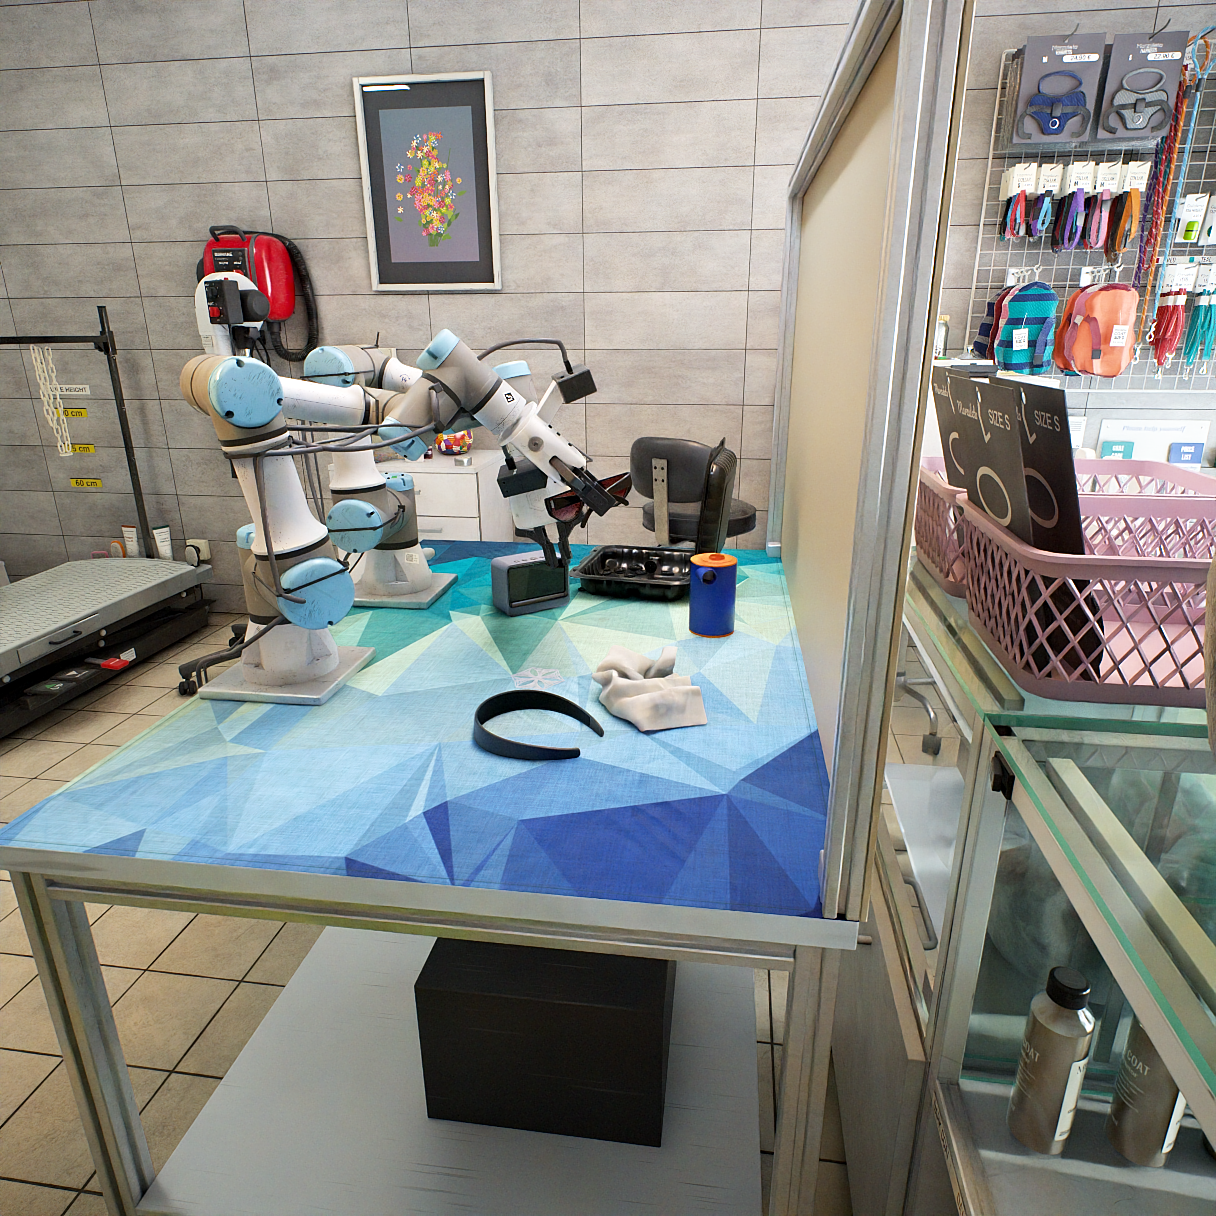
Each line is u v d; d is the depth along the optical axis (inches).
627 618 54.40
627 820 32.05
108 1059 35.70
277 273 116.23
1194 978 16.43
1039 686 27.20
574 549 71.47
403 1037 46.28
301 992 49.45
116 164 120.92
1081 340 99.96
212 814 32.56
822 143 44.10
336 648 45.53
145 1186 38.20
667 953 28.49
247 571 41.57
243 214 120.55
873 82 30.64
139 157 120.10
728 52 104.98
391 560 57.15
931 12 18.68
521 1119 40.62
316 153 116.30
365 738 38.56
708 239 112.41
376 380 52.79
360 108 112.49
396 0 108.62
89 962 34.01
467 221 115.94
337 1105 42.24
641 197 111.95
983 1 99.38
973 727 27.59
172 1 112.68
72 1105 52.29
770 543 69.02
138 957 64.61
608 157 110.95
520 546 72.53
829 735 35.26
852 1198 41.74
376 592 57.48
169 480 136.35
